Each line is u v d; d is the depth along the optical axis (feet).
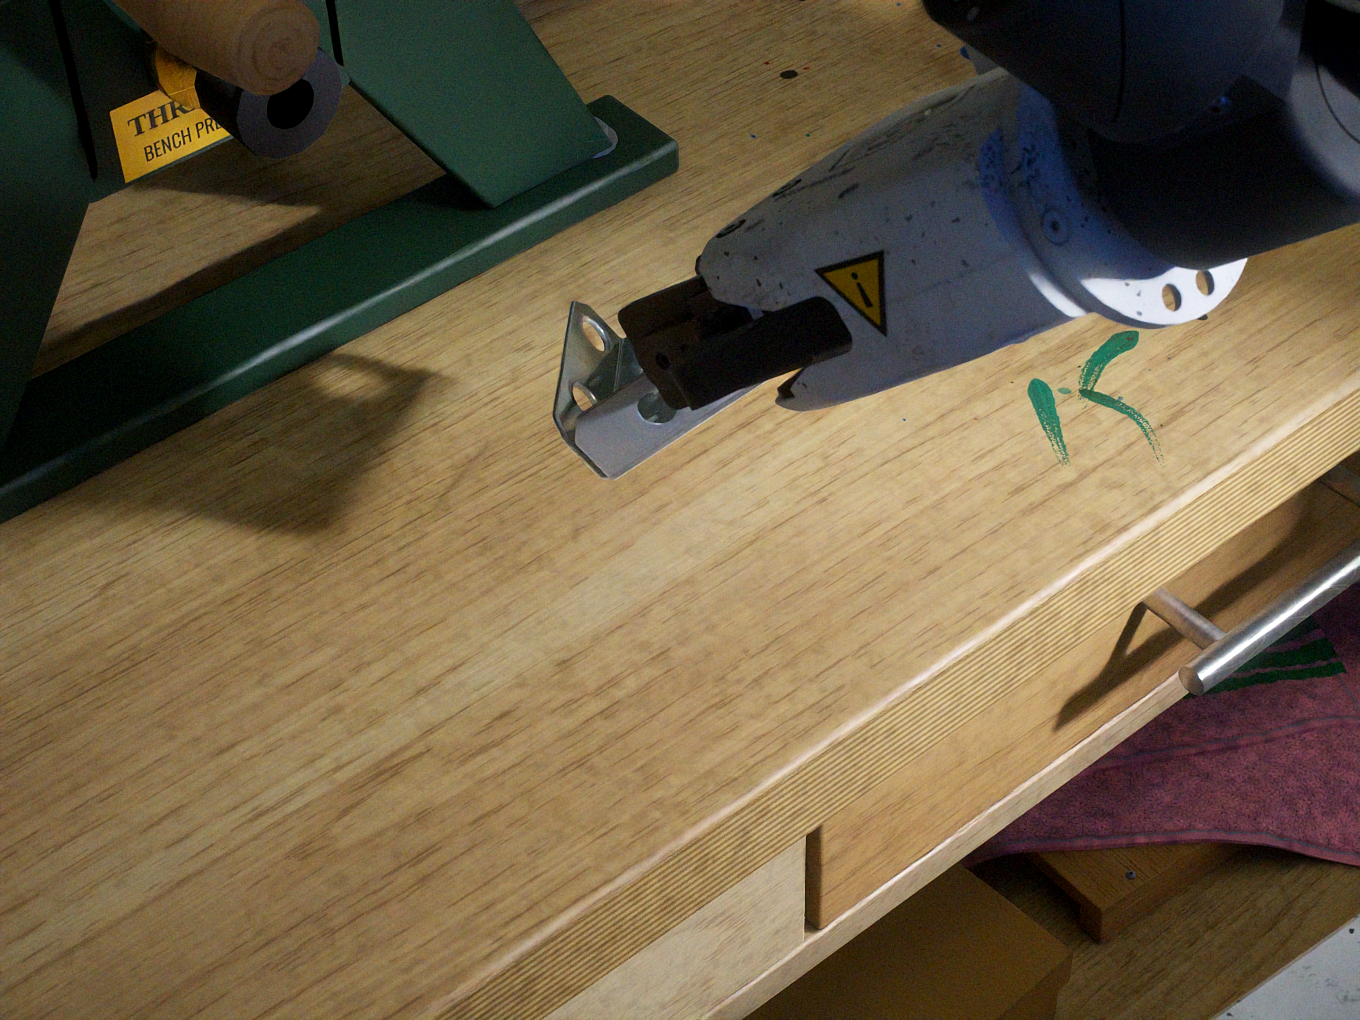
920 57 3.062
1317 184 1.603
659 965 2.577
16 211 2.354
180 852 2.205
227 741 2.296
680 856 2.208
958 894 4.348
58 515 2.518
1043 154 1.742
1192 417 2.579
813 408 1.949
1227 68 1.542
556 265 2.787
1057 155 1.750
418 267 2.718
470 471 2.549
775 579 2.427
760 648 2.362
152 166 2.431
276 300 2.684
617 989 2.545
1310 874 4.649
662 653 2.361
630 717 2.304
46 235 2.393
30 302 2.425
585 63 3.072
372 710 2.319
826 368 1.896
